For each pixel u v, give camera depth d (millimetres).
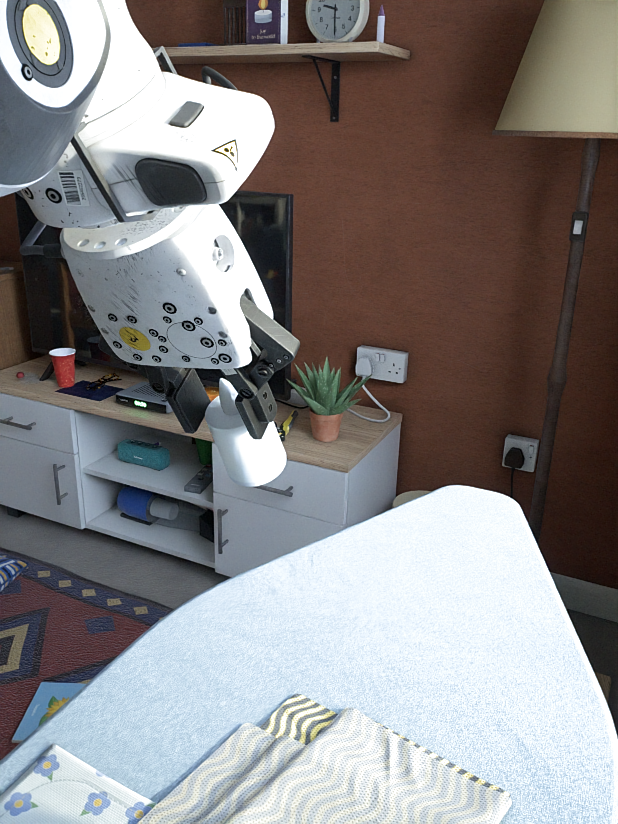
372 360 2127
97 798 459
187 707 535
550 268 1862
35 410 2269
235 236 413
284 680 563
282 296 1970
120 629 1978
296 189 2104
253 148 341
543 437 1758
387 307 2092
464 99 1828
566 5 1373
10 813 448
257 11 1810
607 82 1333
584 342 1882
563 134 1365
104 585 2158
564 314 1646
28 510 2436
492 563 722
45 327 2400
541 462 1777
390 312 2093
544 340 1925
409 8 1819
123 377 2406
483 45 1771
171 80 362
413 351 2099
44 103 246
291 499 1933
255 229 1943
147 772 480
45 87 246
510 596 671
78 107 260
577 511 2030
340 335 2187
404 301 2064
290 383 1958
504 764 493
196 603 651
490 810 448
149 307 415
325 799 454
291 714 529
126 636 1952
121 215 345
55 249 438
